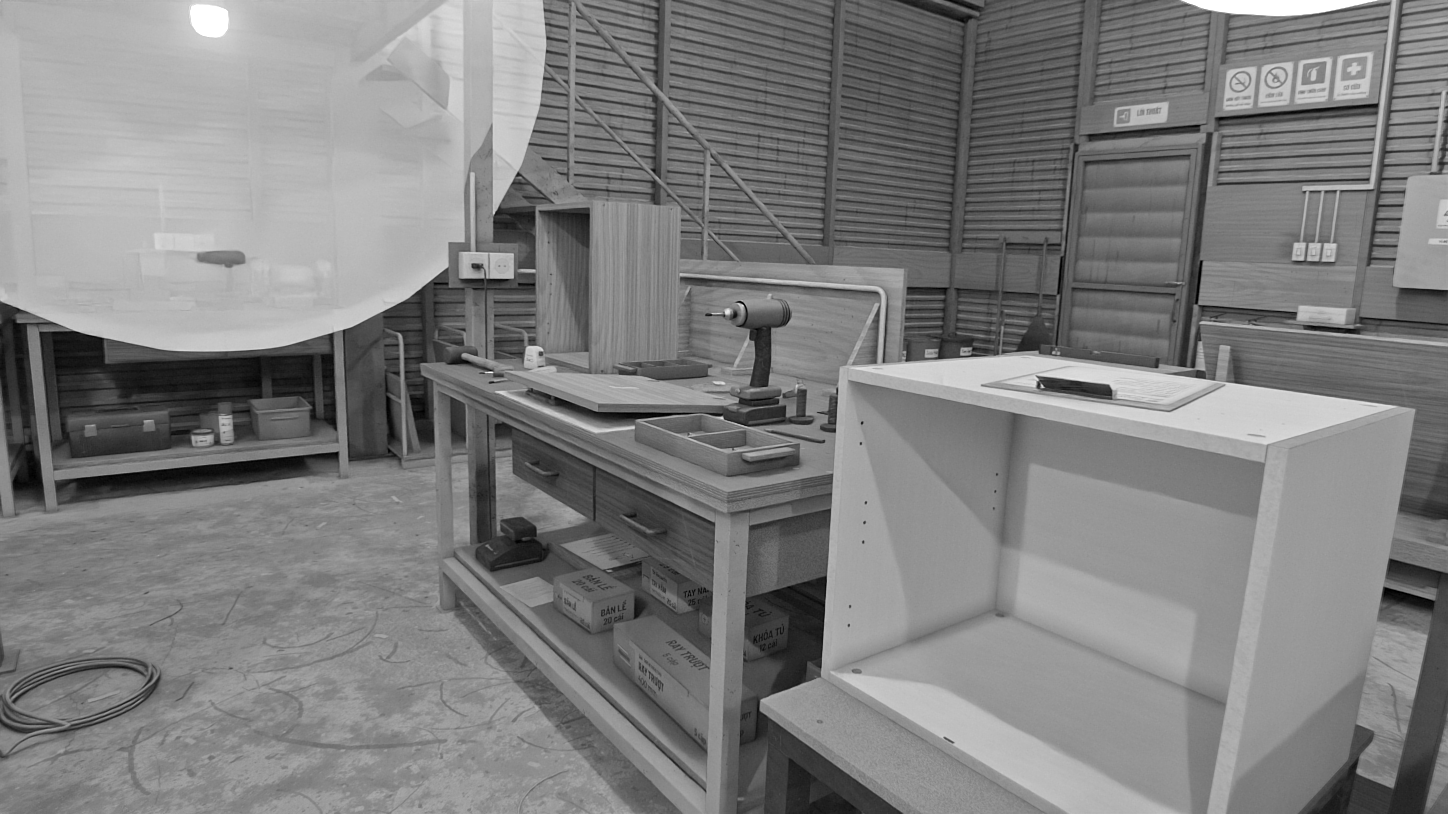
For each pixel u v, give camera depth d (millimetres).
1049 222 6894
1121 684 1262
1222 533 1198
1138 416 884
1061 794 989
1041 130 6873
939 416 1347
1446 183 4511
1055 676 1283
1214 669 1219
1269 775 876
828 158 6617
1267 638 793
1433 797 1779
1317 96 5137
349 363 4333
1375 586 1023
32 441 3860
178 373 4215
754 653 1966
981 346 7523
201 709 1988
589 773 1822
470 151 2638
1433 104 4718
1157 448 1270
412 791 1729
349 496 3772
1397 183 4920
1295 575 814
